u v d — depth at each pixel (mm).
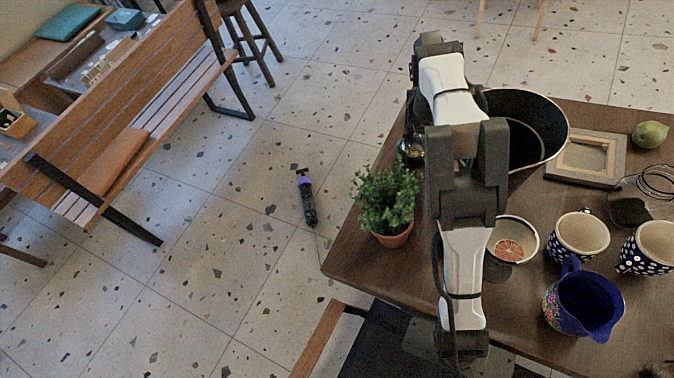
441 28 2319
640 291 647
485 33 2204
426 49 539
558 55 1980
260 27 2237
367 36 2441
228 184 2000
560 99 910
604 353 610
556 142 639
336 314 838
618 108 859
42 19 2553
